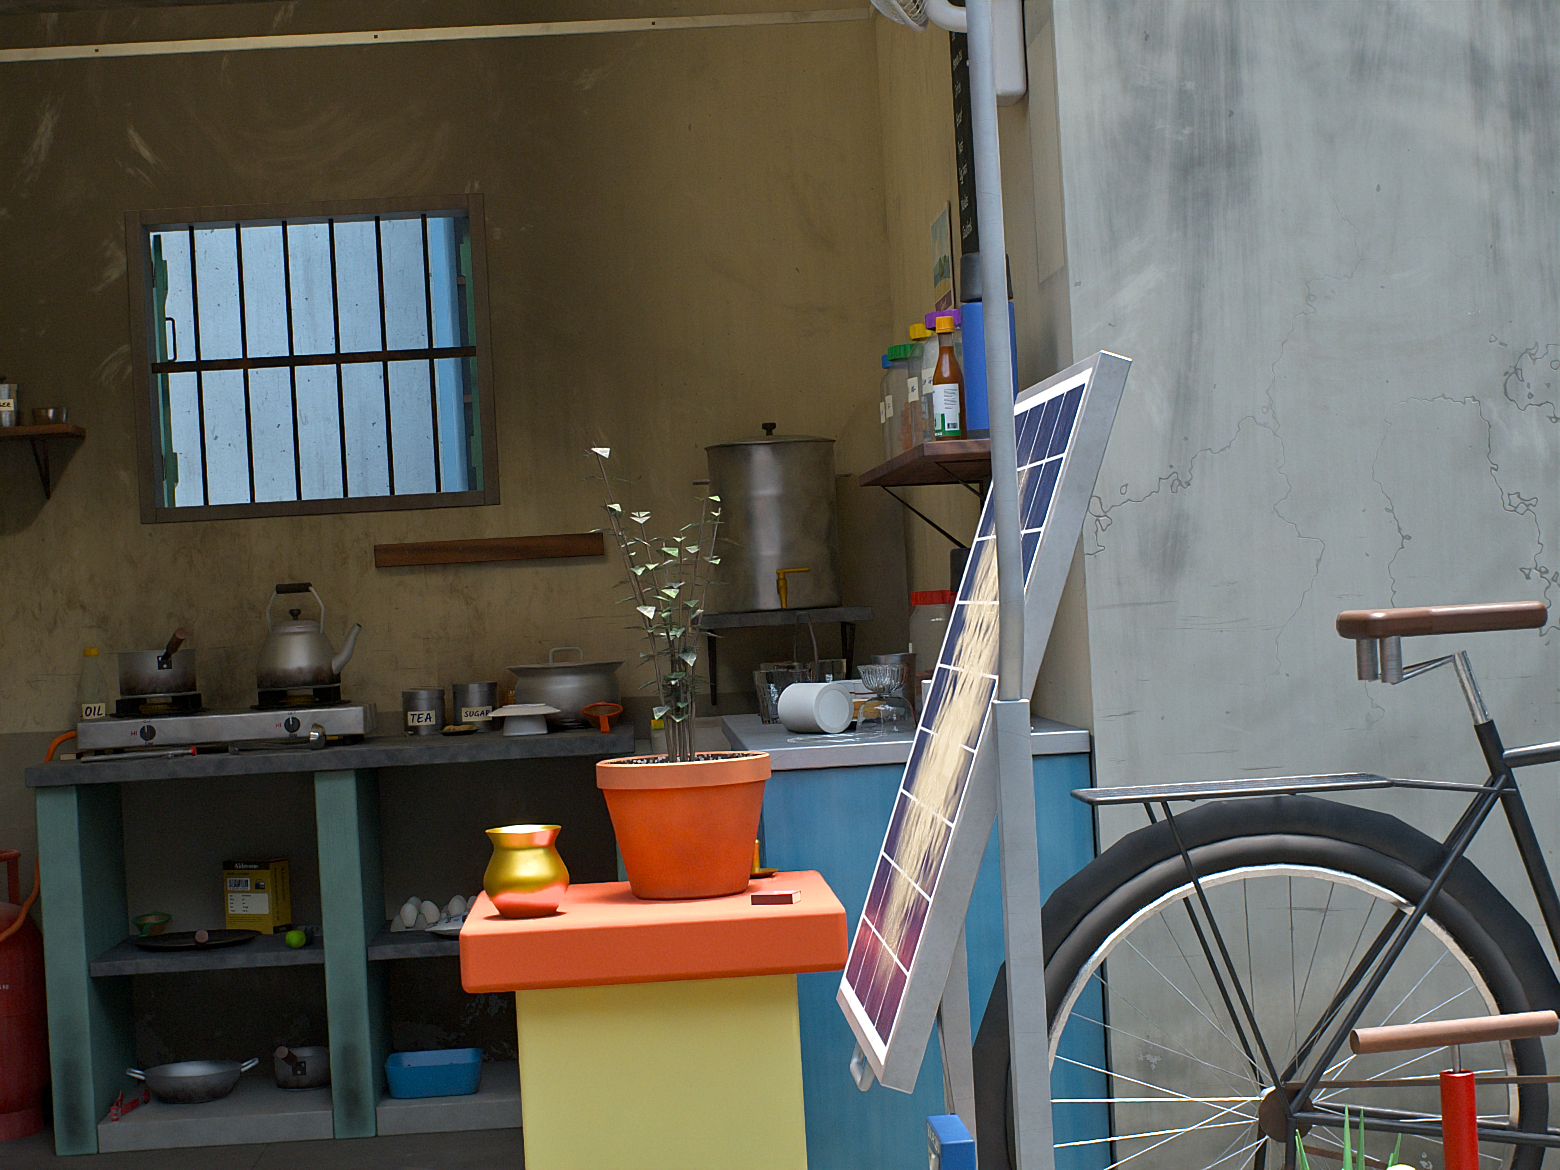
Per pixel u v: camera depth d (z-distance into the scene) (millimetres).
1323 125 4085
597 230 6634
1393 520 4088
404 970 6606
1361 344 4087
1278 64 4083
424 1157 5817
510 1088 6225
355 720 6181
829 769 4079
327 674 6284
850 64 6663
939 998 2620
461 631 6615
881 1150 4080
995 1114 3735
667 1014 3567
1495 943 3762
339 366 6655
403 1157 5828
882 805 4082
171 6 6586
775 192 6653
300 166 6603
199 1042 6583
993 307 2535
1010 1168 3740
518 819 6620
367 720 6247
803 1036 4075
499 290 6623
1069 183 4068
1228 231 4078
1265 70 4082
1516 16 4099
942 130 5477
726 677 6643
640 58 6640
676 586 3693
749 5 6653
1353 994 4082
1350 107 4087
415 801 6609
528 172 6627
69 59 6579
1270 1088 3782
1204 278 4077
